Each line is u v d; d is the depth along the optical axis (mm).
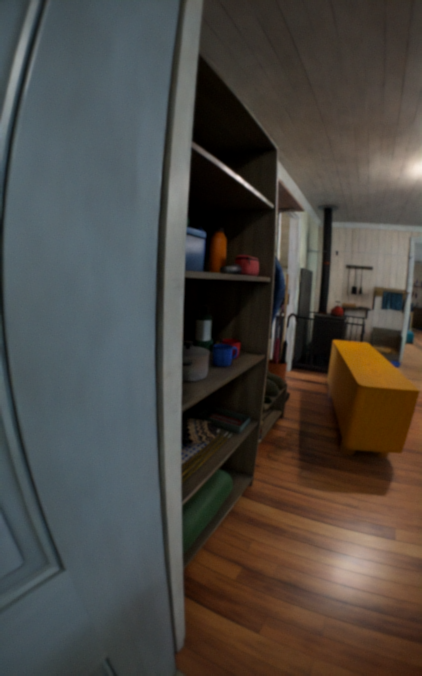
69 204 194
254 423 1347
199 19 328
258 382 1345
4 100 134
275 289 2134
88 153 197
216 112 866
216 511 1085
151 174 263
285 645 572
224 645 582
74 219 201
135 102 224
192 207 1259
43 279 187
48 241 186
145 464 313
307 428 2101
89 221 214
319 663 499
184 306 1326
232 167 1263
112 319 251
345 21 678
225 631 632
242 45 904
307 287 3889
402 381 1560
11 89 132
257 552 987
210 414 1424
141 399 297
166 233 347
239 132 1013
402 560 835
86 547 236
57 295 200
